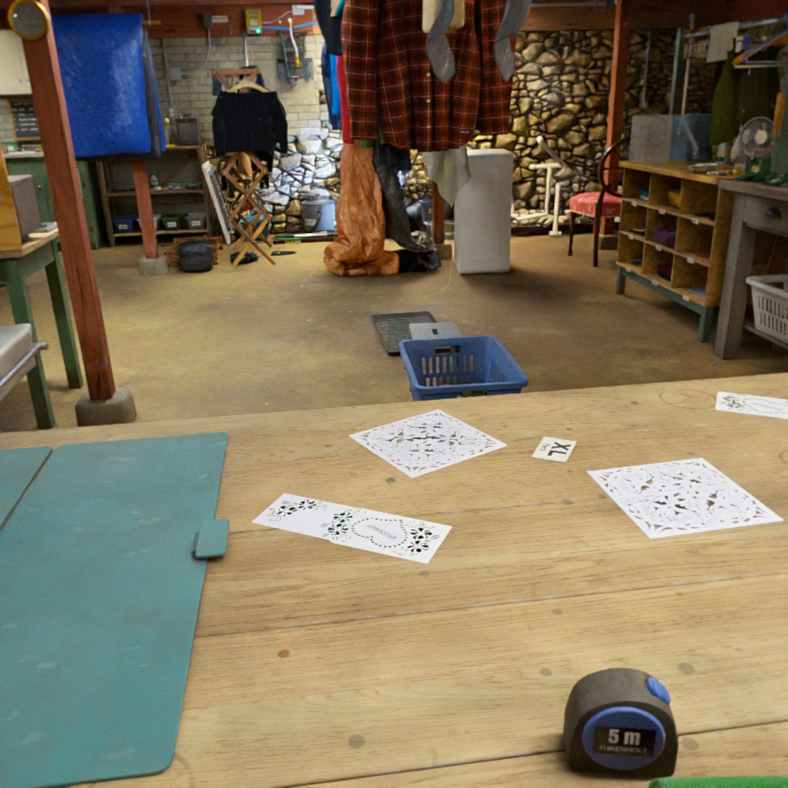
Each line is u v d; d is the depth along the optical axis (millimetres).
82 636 654
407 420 1081
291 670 613
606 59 7648
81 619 676
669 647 626
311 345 4139
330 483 911
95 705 578
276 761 529
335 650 634
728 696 573
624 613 668
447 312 4695
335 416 1105
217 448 1004
